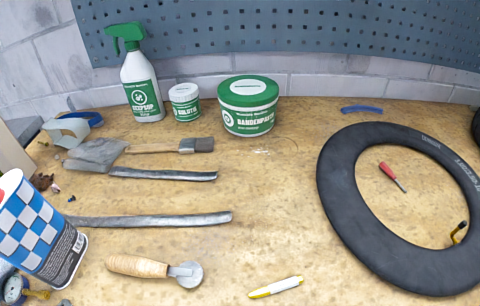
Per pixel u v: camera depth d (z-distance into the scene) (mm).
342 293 232
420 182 355
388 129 450
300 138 469
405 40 462
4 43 441
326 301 228
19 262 166
